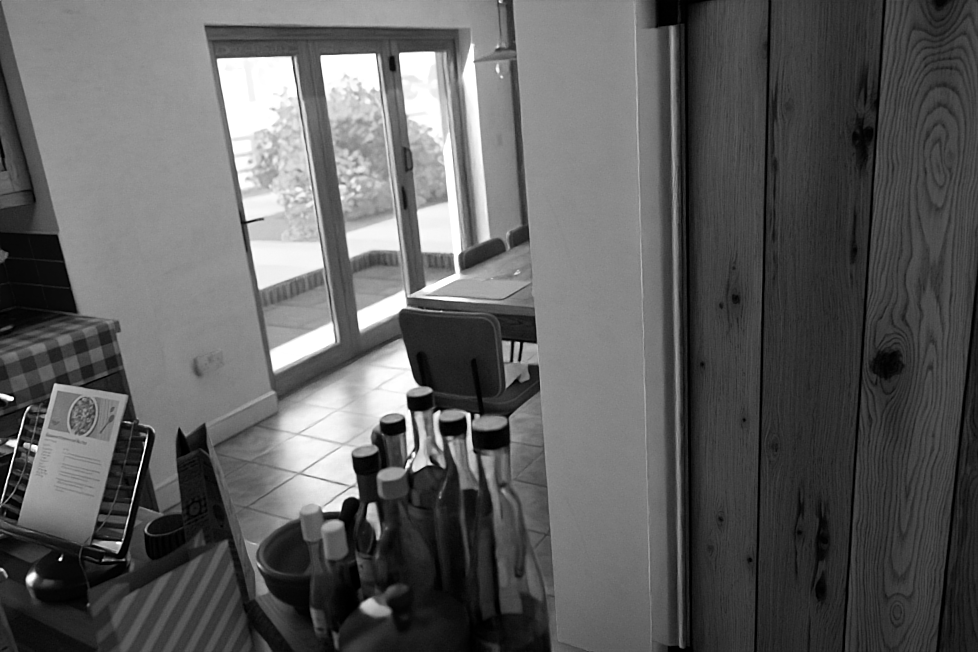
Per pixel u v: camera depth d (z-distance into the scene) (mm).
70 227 2868
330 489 3359
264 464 3643
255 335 4083
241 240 3950
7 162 2745
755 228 1386
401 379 4552
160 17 3453
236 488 3440
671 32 1344
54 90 2776
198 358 3757
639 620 1787
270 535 1038
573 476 1758
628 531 1727
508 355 4788
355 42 4727
